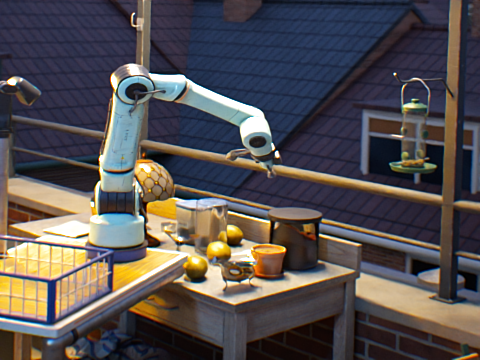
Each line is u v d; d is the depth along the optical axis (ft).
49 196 13.886
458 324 8.605
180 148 12.221
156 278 8.187
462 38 9.197
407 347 9.016
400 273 17.157
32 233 10.509
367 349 9.365
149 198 9.824
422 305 9.136
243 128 8.437
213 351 11.000
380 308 9.143
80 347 10.915
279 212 9.457
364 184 10.039
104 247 8.500
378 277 10.057
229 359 8.313
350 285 9.313
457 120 9.209
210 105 8.397
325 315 9.128
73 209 13.048
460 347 8.593
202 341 11.137
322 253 9.607
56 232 10.459
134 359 10.903
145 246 8.622
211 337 8.500
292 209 9.609
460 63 9.195
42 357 6.787
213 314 8.479
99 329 12.628
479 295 15.930
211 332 8.500
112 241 8.458
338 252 9.455
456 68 9.196
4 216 8.504
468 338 8.438
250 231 10.357
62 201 13.556
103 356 10.927
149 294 8.073
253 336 8.465
